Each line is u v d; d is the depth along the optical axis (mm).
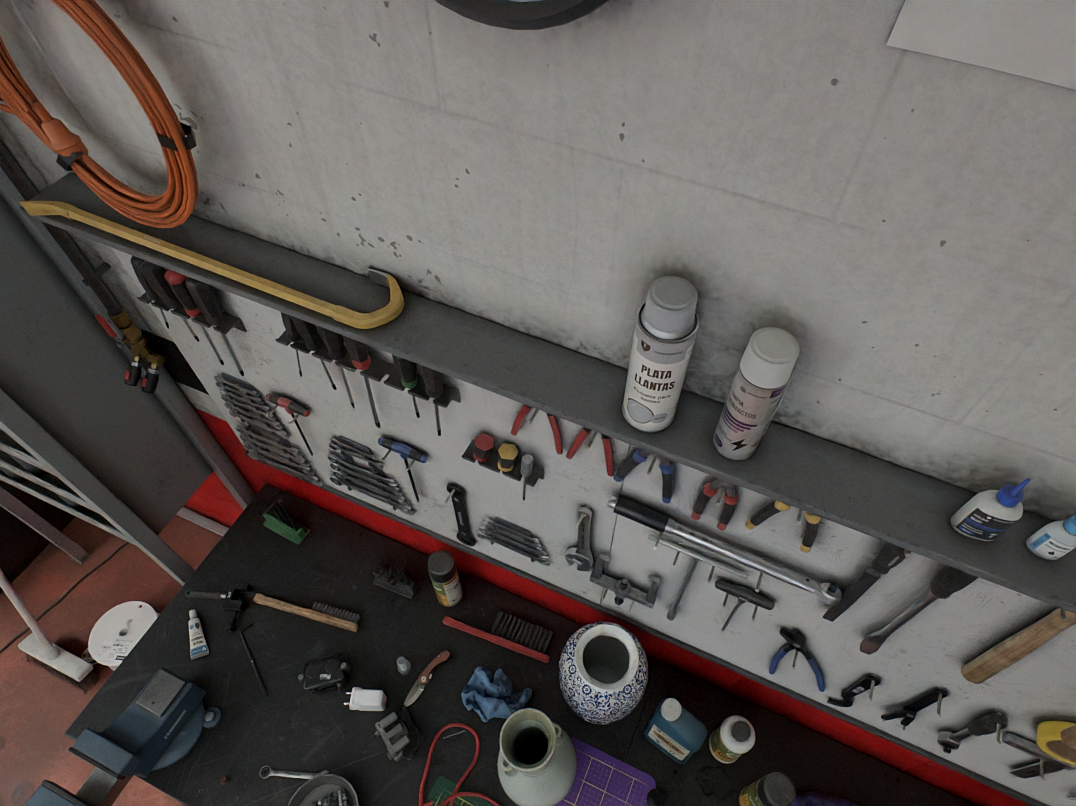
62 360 1397
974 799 1521
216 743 1572
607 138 654
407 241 893
